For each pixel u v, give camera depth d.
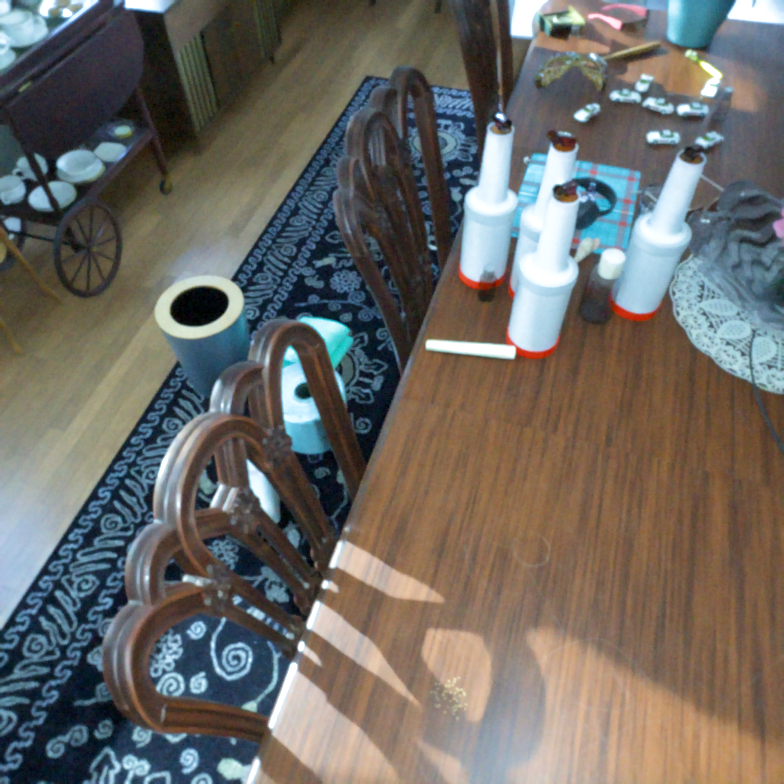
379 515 0.940
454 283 1.226
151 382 2.087
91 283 2.367
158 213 2.606
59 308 2.293
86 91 2.042
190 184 2.719
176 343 1.822
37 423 1.996
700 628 0.837
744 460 0.986
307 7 3.715
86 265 2.426
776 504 0.941
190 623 1.618
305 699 0.793
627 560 0.894
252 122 2.999
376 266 1.104
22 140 1.857
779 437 1.010
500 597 0.865
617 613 0.850
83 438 1.961
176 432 1.963
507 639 0.832
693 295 1.196
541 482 0.968
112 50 2.108
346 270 2.383
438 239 1.557
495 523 0.929
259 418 0.869
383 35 3.497
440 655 0.822
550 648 0.825
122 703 0.613
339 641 0.834
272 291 2.322
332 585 0.878
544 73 1.618
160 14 2.344
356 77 3.232
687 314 1.170
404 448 1.007
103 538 1.759
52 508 1.821
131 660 0.614
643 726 0.770
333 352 2.064
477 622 0.846
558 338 1.115
